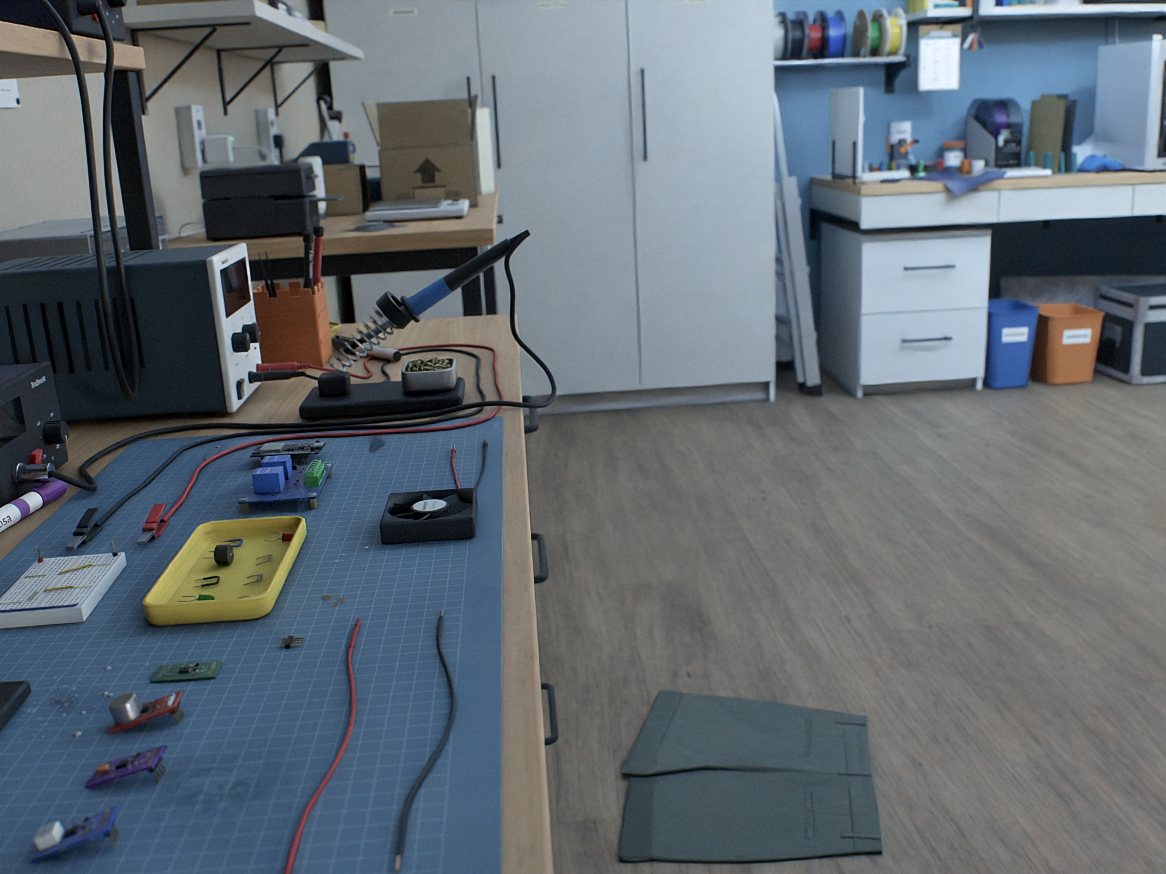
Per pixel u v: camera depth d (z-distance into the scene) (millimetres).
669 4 3627
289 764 456
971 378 4106
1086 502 2901
